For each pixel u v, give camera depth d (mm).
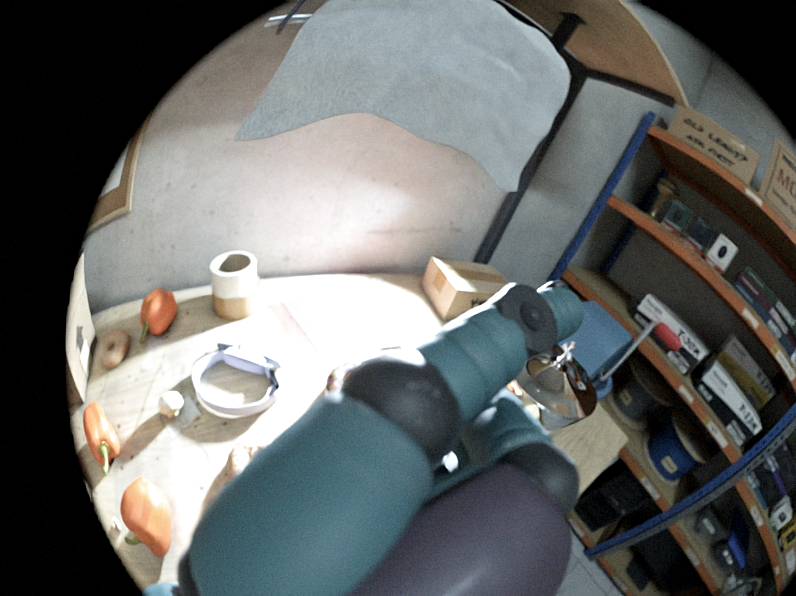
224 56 127
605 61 375
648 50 220
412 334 616
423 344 53
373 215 621
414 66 174
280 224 499
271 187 428
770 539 509
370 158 508
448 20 152
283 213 485
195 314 399
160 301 302
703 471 1183
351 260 679
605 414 693
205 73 130
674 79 267
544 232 1023
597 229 1210
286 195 461
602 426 652
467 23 164
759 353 913
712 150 625
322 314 546
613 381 1457
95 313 232
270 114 148
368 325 574
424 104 215
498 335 57
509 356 57
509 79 239
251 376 385
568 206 979
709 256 768
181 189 291
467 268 748
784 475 547
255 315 469
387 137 489
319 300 573
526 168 708
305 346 475
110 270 235
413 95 201
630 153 845
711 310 1098
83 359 147
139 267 306
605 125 728
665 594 1064
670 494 986
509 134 292
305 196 489
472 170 667
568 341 504
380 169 541
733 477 724
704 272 767
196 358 350
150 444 223
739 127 613
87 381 162
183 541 177
